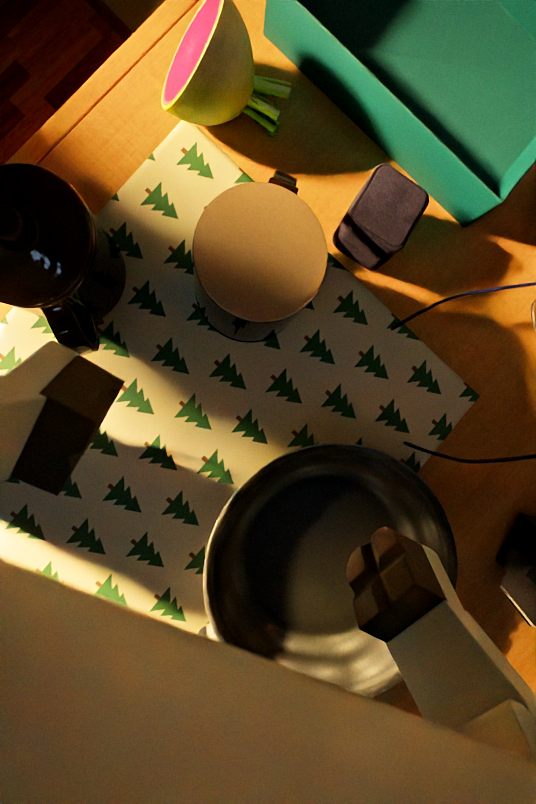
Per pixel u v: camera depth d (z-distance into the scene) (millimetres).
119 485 332
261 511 339
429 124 348
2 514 325
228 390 339
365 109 324
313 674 328
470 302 357
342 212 346
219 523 301
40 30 1171
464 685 77
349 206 346
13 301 242
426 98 347
